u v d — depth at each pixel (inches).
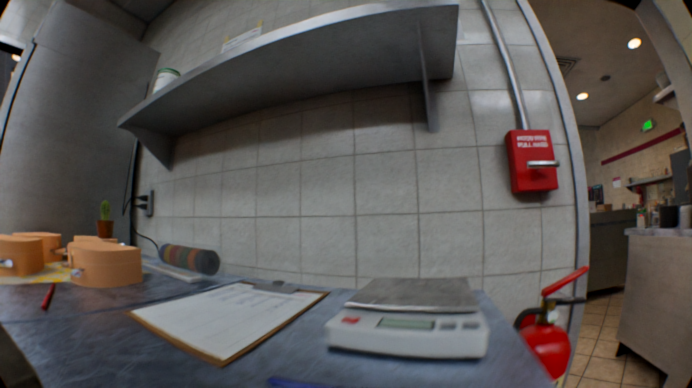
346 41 17.07
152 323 9.36
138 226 37.08
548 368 10.88
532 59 18.94
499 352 7.64
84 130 25.41
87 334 6.02
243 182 28.45
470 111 21.00
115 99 30.88
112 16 38.60
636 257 30.25
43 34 11.75
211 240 29.49
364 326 9.70
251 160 28.37
